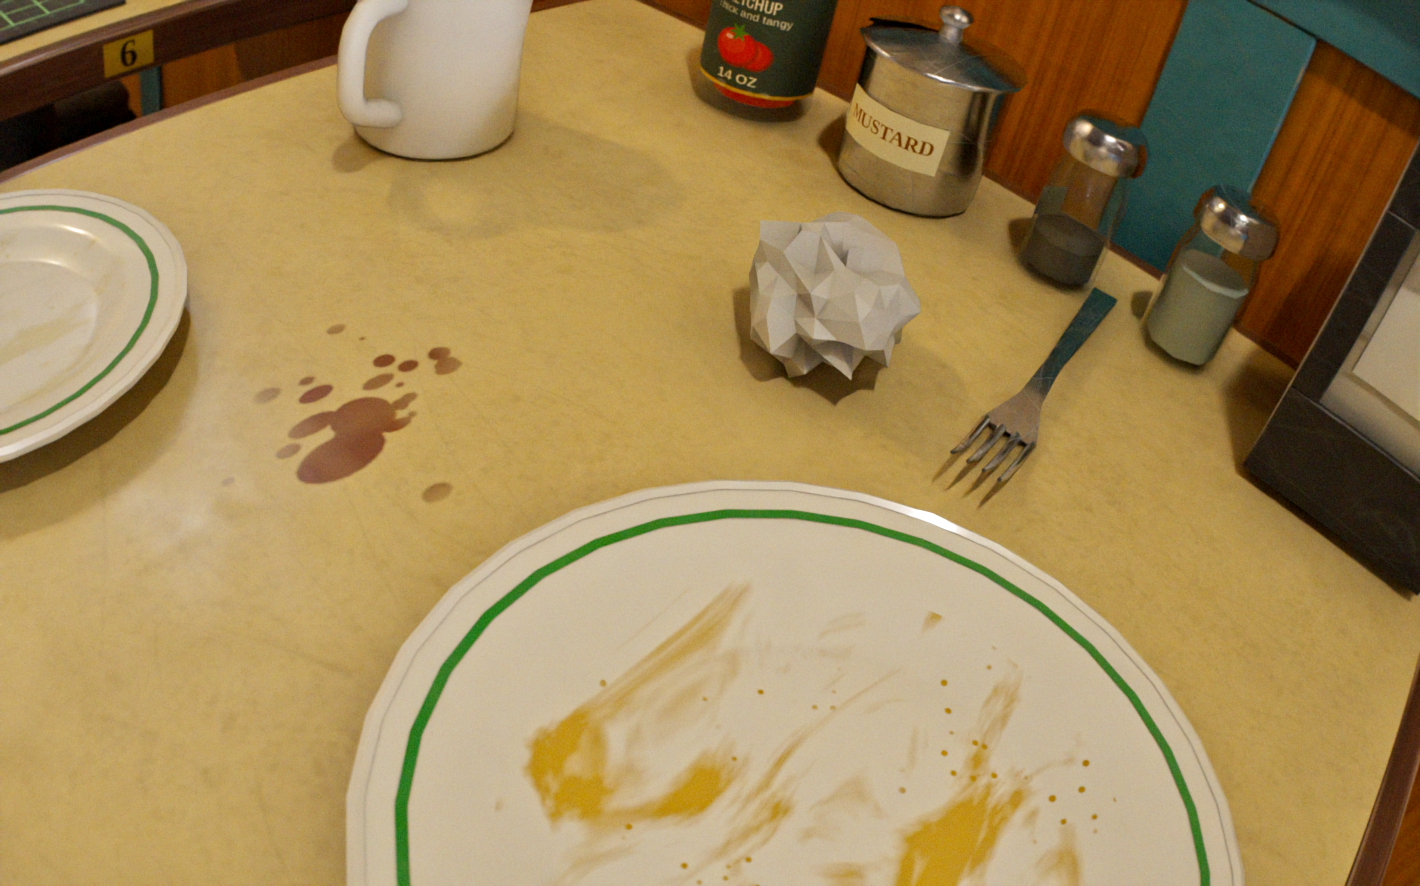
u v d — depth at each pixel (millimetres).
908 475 381
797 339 392
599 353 397
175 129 465
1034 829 274
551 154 498
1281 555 389
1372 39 428
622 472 355
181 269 357
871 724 291
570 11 637
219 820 240
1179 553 378
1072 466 402
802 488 332
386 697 251
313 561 304
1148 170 548
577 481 349
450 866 227
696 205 486
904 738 290
